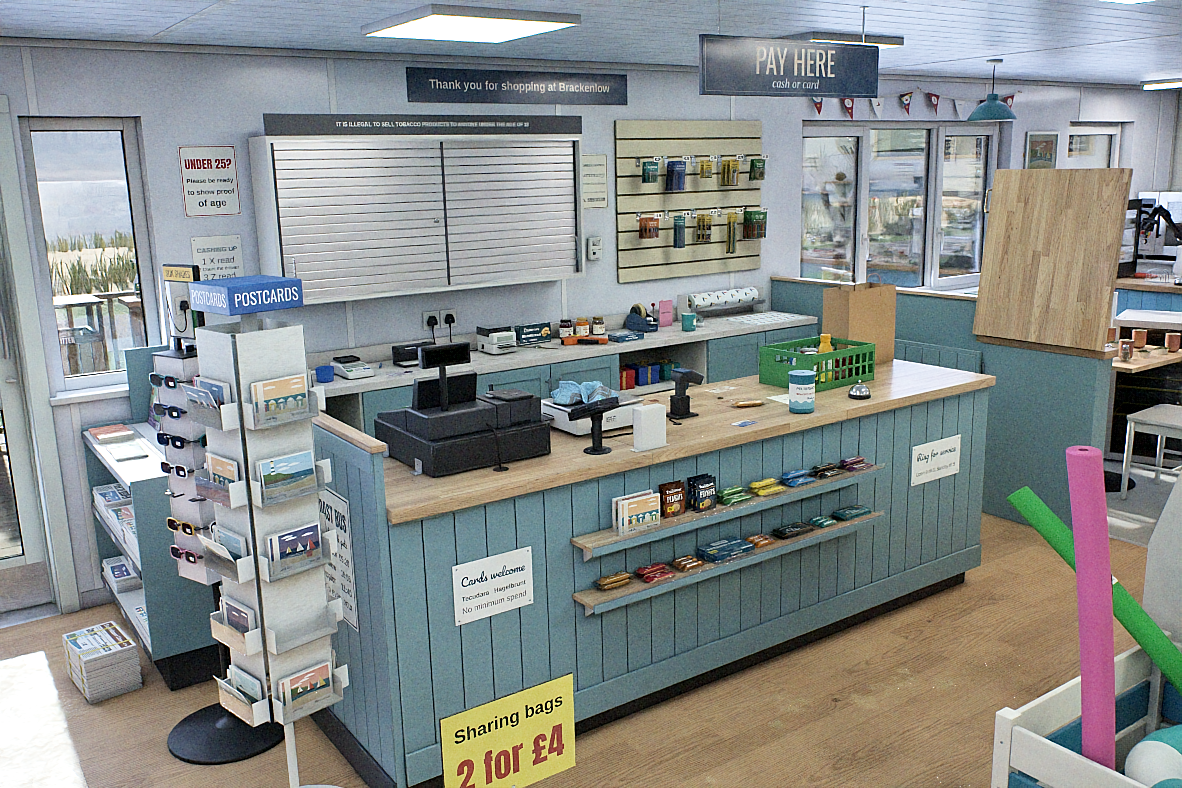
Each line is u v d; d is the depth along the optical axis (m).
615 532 3.149
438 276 4.852
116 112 4.167
